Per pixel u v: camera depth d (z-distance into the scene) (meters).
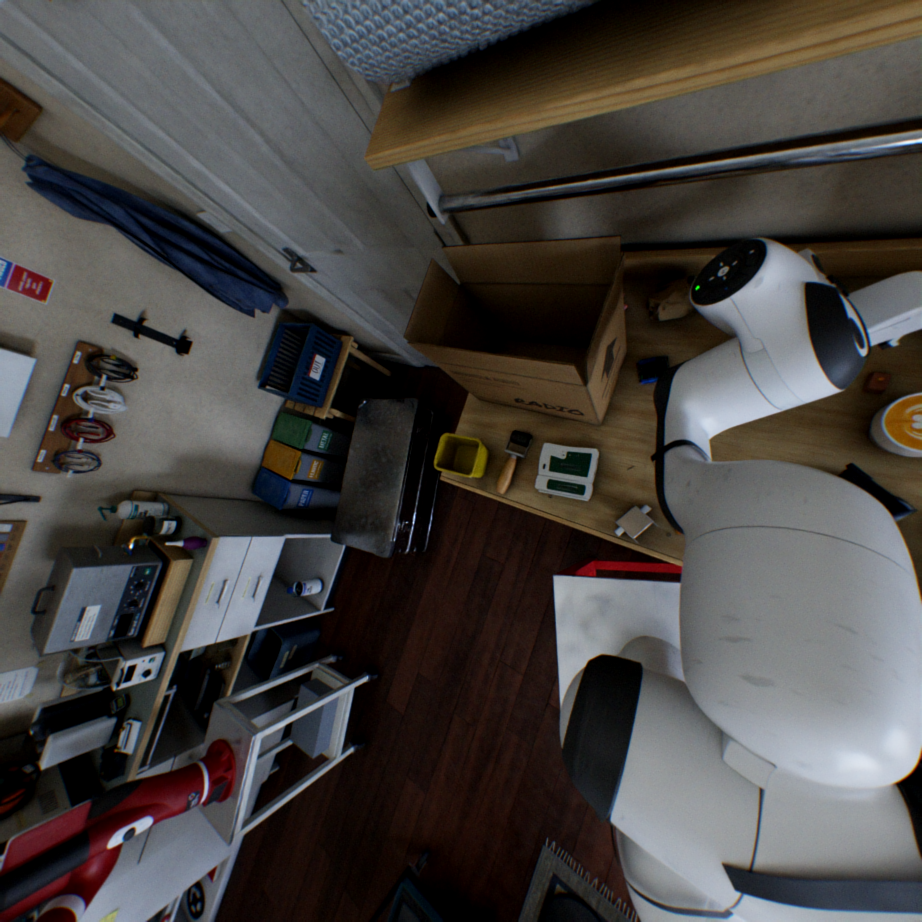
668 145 0.526
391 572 2.027
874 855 0.164
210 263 1.375
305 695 1.764
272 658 2.137
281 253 1.306
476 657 1.696
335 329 2.055
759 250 0.334
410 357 2.077
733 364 0.361
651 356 0.732
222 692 1.709
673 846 0.200
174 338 1.614
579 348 0.805
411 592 1.938
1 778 1.319
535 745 1.502
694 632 0.209
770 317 0.330
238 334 1.834
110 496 1.581
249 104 0.707
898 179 0.475
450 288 0.695
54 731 1.328
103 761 1.401
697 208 0.608
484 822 1.545
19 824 1.278
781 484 0.223
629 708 0.231
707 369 0.383
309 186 0.902
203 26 0.584
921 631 0.172
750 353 0.349
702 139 0.504
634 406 0.730
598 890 1.311
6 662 1.449
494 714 1.607
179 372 1.668
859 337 0.317
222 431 1.899
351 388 2.479
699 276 0.380
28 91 0.882
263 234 1.212
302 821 2.016
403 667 1.879
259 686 1.621
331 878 1.859
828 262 0.585
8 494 1.329
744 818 0.186
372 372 2.405
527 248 0.558
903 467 0.531
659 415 0.416
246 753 1.321
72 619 1.200
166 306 1.561
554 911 1.345
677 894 0.231
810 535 0.195
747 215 0.591
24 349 1.266
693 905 0.225
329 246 1.160
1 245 1.167
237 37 0.586
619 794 0.218
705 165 0.355
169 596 1.401
